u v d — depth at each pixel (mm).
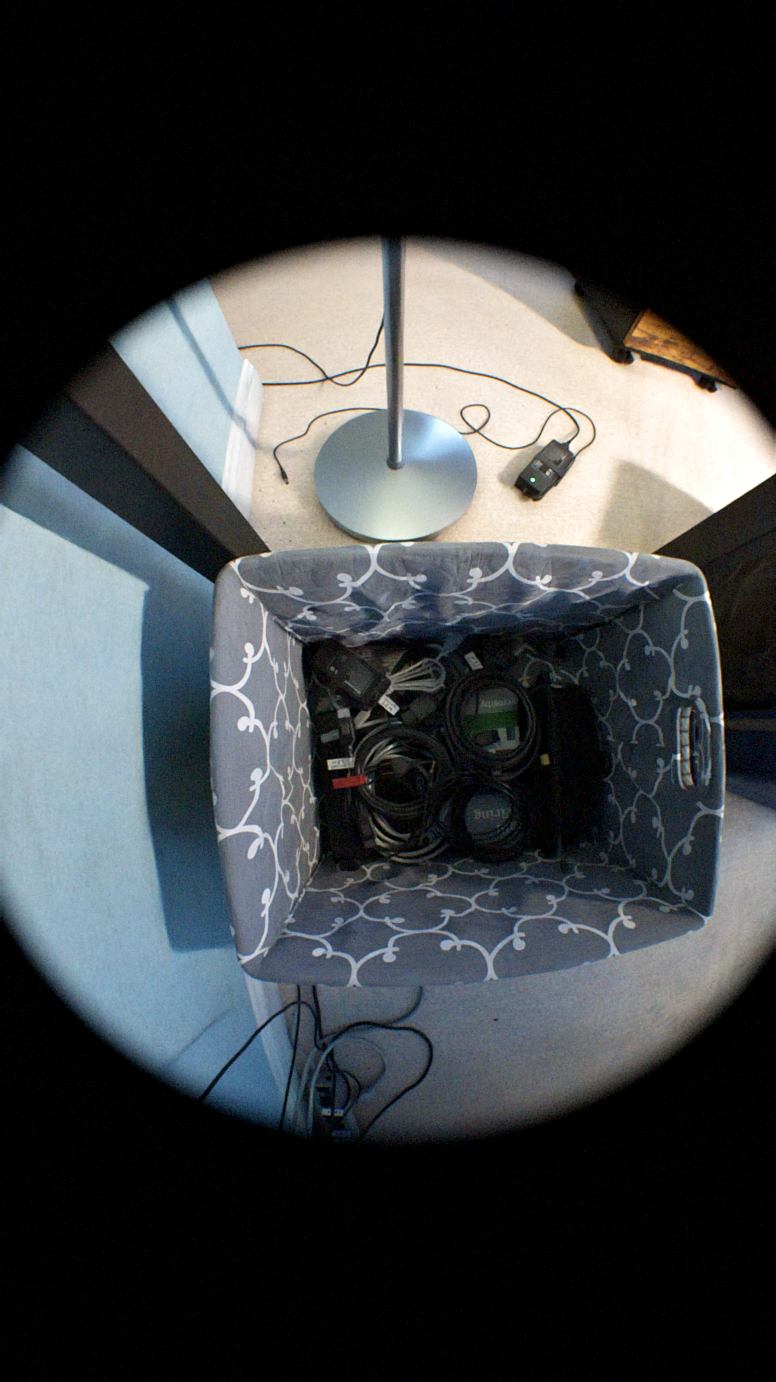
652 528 543
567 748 422
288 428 553
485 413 556
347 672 432
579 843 464
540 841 428
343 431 520
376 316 575
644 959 494
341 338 570
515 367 565
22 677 168
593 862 403
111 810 244
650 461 553
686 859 274
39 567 178
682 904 267
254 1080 344
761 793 382
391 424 412
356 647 481
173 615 355
